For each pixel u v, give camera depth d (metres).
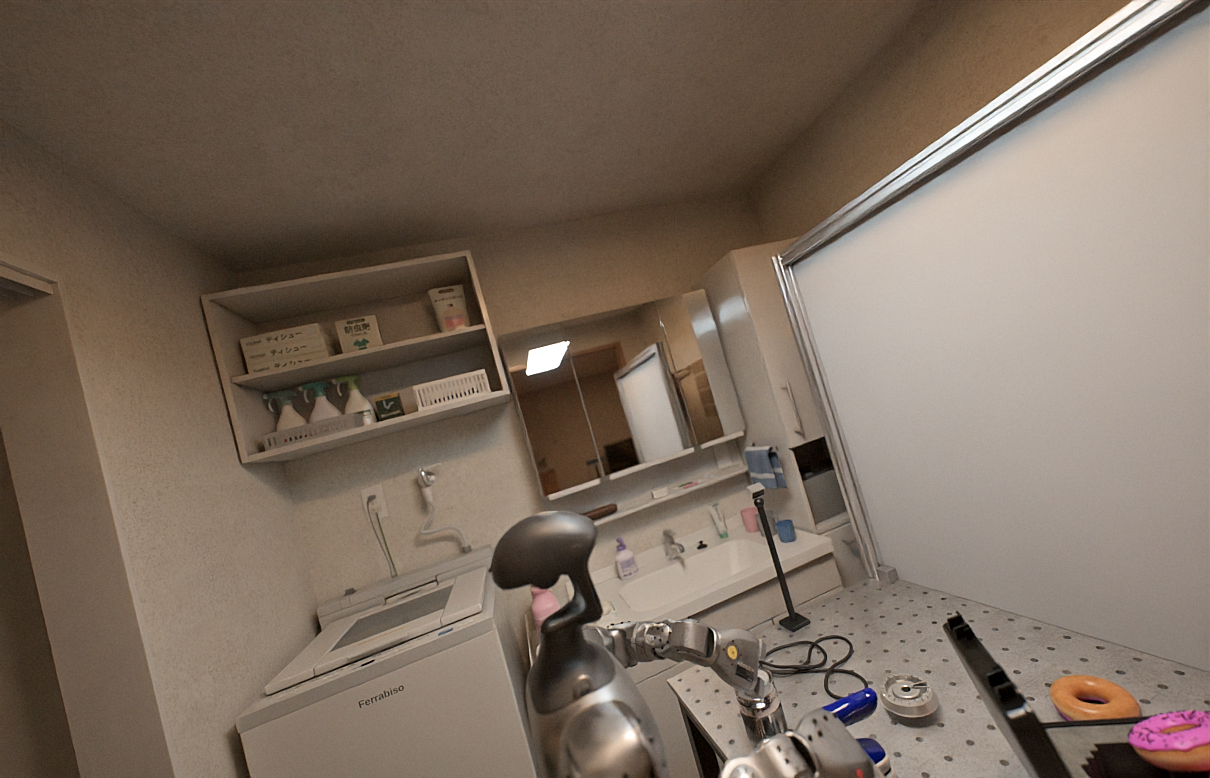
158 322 1.173
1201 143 0.615
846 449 1.358
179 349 1.227
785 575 1.559
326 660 1.143
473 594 1.334
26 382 0.873
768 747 0.505
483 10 0.956
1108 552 0.829
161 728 0.866
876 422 1.241
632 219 2.092
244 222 1.392
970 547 1.078
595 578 1.845
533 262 1.945
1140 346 0.721
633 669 1.388
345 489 1.660
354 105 1.093
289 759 1.028
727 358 1.981
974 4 1.211
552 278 1.959
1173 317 0.680
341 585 1.622
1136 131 0.667
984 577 1.064
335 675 1.084
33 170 0.925
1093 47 0.664
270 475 1.515
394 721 1.090
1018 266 0.845
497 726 1.146
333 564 1.623
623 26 1.097
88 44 0.805
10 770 0.849
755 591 1.523
